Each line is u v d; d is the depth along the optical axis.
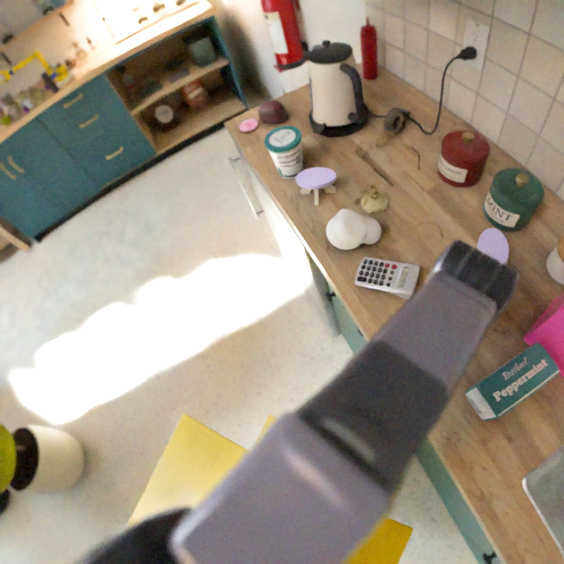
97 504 1.426
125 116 2.051
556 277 0.569
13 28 1.618
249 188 2.161
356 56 1.133
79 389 1.756
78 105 1.831
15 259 2.494
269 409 1.487
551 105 0.550
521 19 0.488
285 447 0.114
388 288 0.636
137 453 1.515
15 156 1.851
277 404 1.490
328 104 0.817
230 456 0.645
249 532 0.100
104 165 2.258
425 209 0.722
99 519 1.388
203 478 0.634
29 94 1.723
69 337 1.947
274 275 1.808
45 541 1.369
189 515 0.107
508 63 0.585
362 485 0.104
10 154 1.822
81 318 1.993
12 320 2.162
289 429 0.118
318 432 0.116
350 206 0.770
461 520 0.842
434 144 0.807
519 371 0.460
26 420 1.740
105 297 2.022
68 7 1.605
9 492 1.524
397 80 0.969
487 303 0.194
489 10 0.539
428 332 0.168
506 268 0.220
